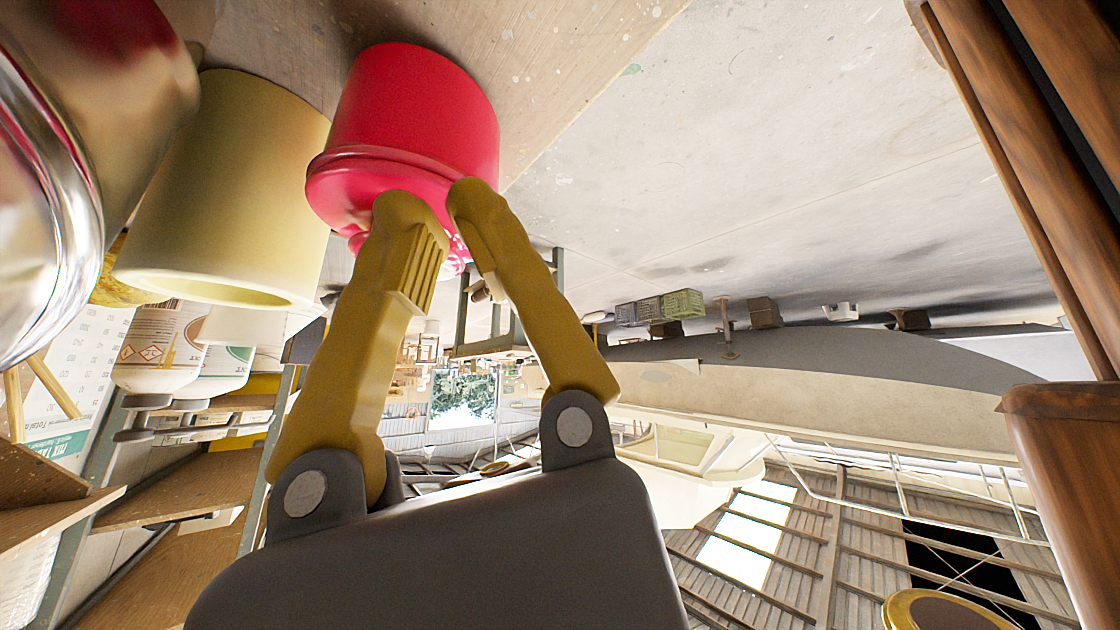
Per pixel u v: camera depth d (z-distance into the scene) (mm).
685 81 1020
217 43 147
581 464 61
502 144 210
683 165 1421
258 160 155
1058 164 214
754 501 9616
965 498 8303
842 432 2541
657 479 3926
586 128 1213
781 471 11168
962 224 1953
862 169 1445
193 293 169
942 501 8356
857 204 1734
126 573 1105
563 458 65
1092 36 204
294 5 132
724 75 999
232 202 145
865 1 803
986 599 5636
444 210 139
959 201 1702
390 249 94
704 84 1030
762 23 853
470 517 52
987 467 3455
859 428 2513
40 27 63
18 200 55
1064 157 214
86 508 515
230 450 1698
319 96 175
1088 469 182
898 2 805
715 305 4120
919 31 330
